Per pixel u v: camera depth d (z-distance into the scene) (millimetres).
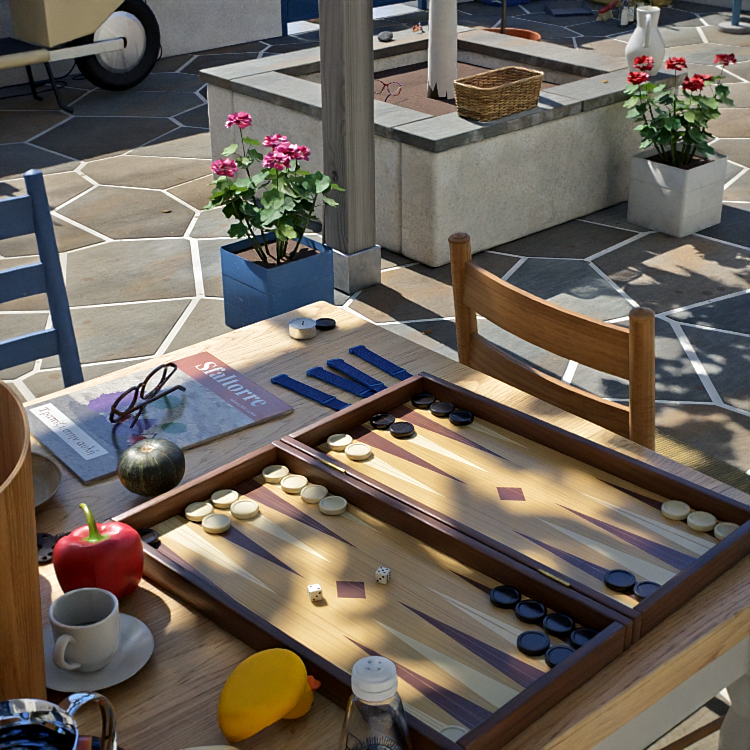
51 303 2113
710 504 1348
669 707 1274
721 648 1216
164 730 1082
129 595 1253
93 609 1167
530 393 1727
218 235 4324
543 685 1081
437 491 1406
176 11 6679
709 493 1349
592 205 4439
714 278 3934
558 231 4317
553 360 3434
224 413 1576
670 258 4087
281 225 3422
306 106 4226
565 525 1343
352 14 3527
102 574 1199
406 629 1190
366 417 1546
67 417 1572
